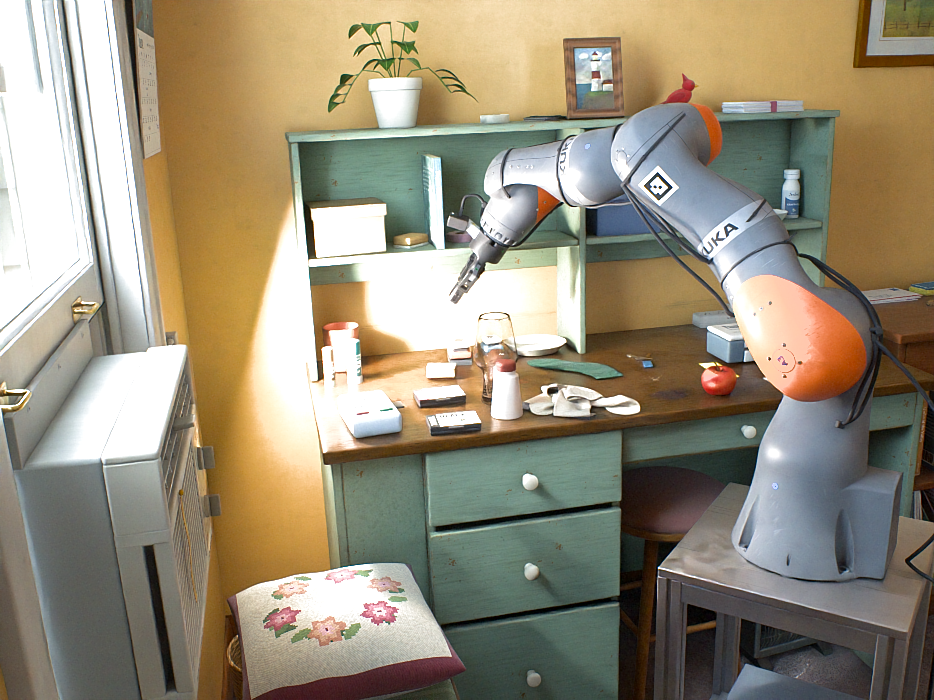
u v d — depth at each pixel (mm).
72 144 1298
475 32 2069
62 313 1123
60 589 891
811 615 1333
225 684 2042
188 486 1108
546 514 2173
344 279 2117
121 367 1164
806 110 2133
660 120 1457
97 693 929
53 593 891
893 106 2350
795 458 1402
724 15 2186
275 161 2049
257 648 1364
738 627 1817
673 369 1980
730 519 1612
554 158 1687
